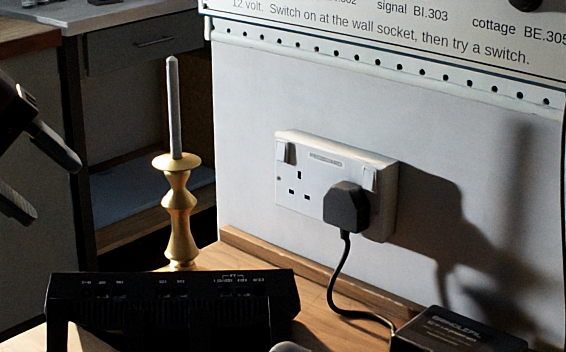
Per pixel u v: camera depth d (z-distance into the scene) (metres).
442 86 0.736
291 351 0.574
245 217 1.017
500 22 0.610
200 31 2.447
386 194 0.823
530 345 0.785
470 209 0.788
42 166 2.098
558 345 0.762
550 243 0.738
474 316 0.823
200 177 2.858
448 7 0.637
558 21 0.577
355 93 0.842
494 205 0.768
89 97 2.949
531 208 0.741
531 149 0.723
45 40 1.974
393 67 0.768
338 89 0.856
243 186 1.002
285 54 0.854
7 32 1.981
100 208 2.627
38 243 2.151
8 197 0.650
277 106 0.923
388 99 0.816
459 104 0.762
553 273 0.744
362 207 0.823
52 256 2.198
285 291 0.743
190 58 2.899
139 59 2.301
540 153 0.718
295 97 0.901
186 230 0.886
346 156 0.837
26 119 0.625
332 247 0.931
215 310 0.800
